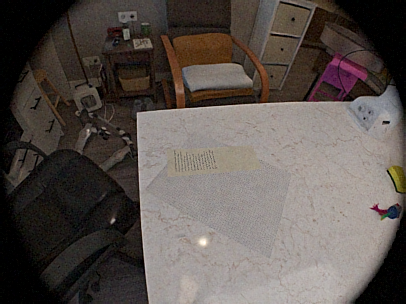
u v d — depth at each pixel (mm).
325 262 318
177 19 1302
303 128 553
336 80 1623
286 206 384
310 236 348
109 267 938
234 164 436
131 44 1420
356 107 629
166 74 2046
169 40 1381
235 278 292
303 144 509
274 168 443
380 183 455
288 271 305
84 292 778
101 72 1608
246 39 1943
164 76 2055
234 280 290
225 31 1455
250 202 381
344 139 549
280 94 2214
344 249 336
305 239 344
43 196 633
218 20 1382
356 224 372
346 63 1288
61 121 1487
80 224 584
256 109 583
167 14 1288
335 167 470
